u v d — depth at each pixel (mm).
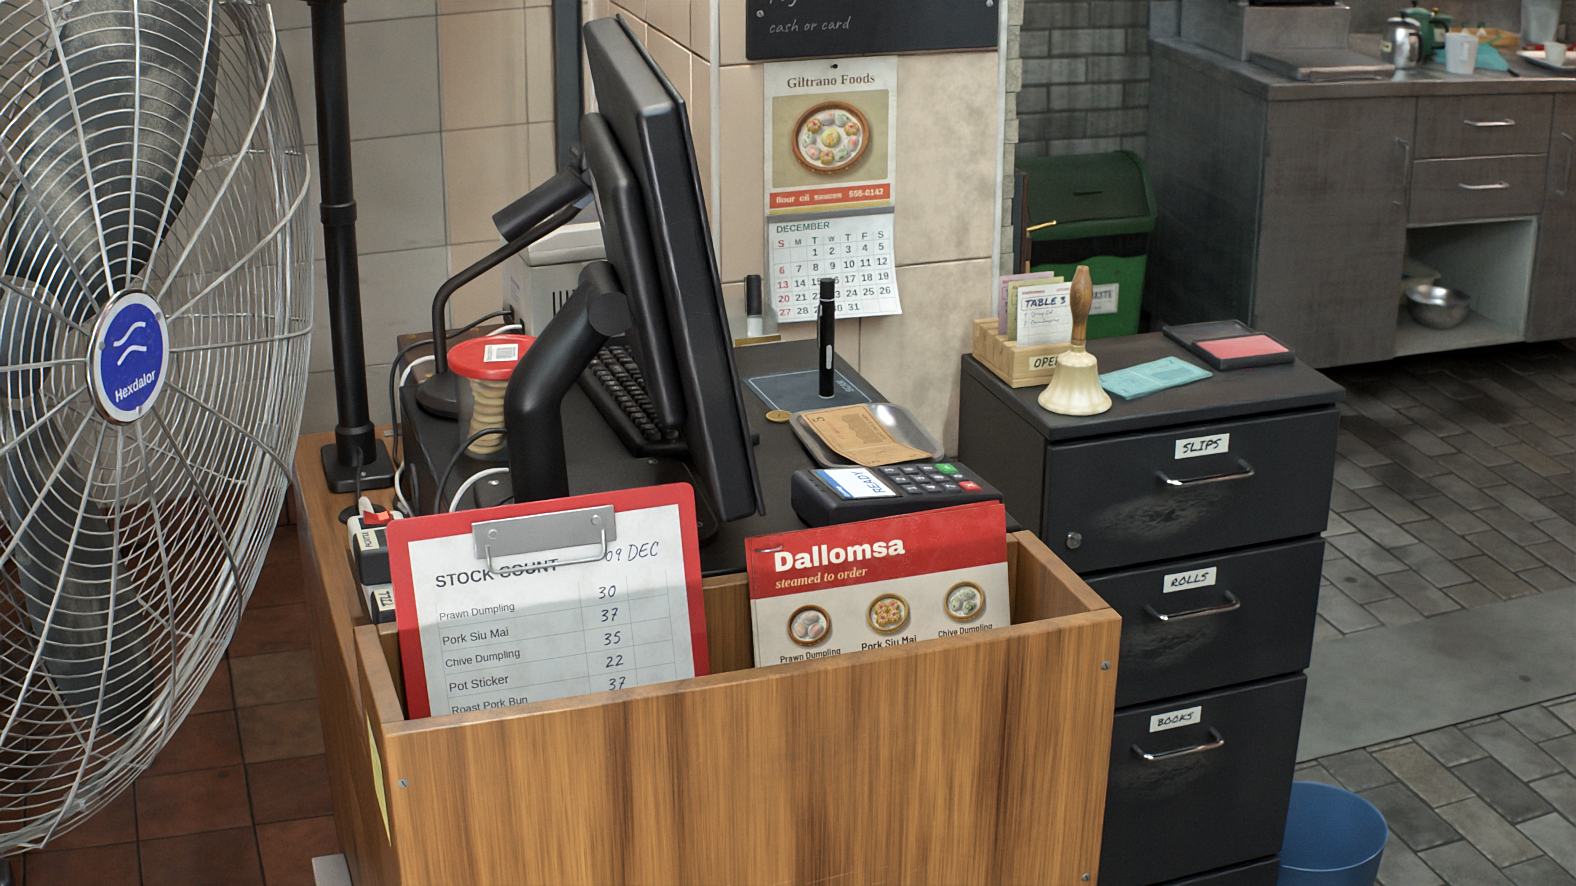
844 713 1427
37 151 1381
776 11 2103
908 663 1429
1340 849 2772
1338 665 3679
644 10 2379
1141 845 2402
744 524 1639
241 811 3176
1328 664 3683
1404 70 4732
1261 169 4596
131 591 1576
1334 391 2241
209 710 3489
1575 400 5039
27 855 3011
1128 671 2288
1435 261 5415
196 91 1378
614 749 1373
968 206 2285
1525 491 4468
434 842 1352
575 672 1495
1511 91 4725
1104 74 5060
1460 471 4574
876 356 2318
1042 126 5056
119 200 1441
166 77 1477
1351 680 3623
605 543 1485
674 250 1417
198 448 4108
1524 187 4869
